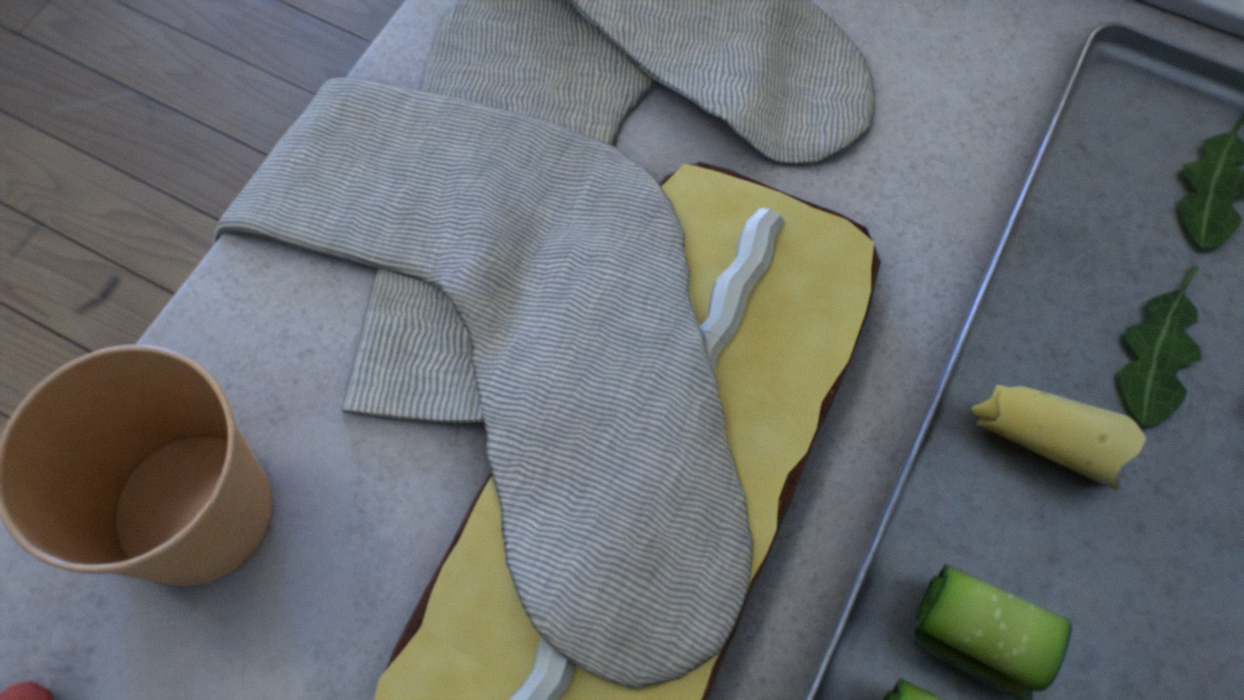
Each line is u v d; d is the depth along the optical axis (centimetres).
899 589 31.3
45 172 143.1
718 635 29.2
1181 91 39.0
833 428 33.6
